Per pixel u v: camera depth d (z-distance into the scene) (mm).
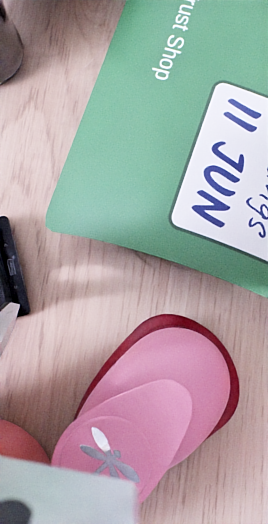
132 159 206
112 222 208
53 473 74
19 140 228
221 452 225
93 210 208
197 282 231
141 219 207
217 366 197
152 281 229
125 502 73
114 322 225
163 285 229
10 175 226
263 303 233
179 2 213
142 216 206
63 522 64
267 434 228
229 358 226
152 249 212
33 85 231
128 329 226
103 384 190
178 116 206
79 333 223
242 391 229
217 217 206
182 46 210
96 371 222
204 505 222
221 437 226
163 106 207
